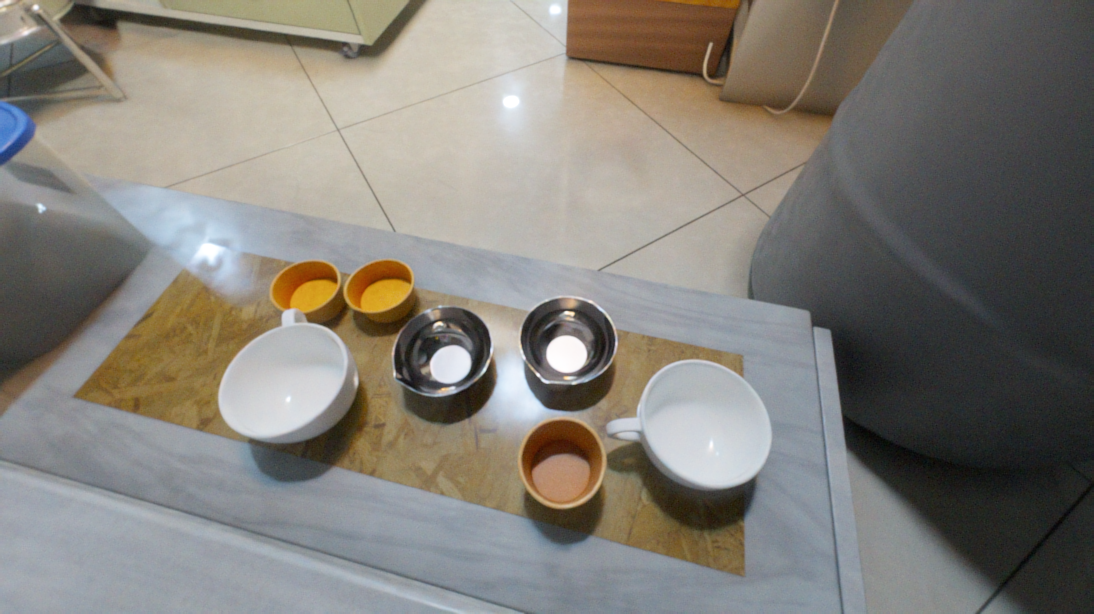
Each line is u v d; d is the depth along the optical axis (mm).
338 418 383
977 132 305
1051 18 258
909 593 463
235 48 1048
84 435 410
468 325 451
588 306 445
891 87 377
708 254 709
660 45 940
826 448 405
